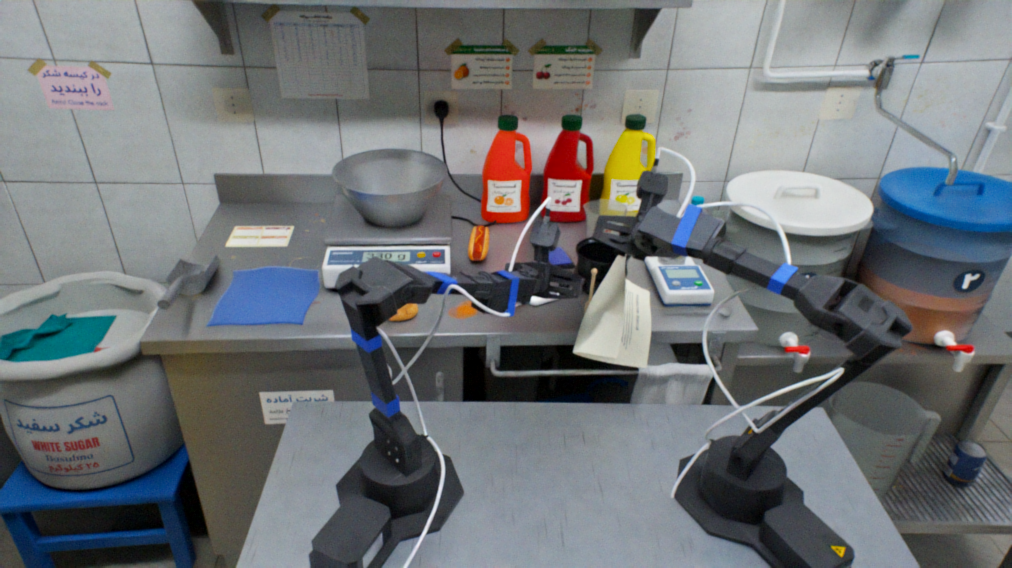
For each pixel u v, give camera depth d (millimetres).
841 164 2013
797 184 1833
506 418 1443
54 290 1901
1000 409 2643
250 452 1653
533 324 1520
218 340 1461
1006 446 2493
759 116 1923
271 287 1617
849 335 997
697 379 1514
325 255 1609
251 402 1575
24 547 1924
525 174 1849
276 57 1770
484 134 1903
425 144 1909
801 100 1908
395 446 1192
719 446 1280
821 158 1999
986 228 1747
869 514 1275
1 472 2113
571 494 1287
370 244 1648
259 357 1512
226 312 1533
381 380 1101
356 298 1027
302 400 1580
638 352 1490
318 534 1144
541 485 1302
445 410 1459
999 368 1991
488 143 1917
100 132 1851
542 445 1384
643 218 1239
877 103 1856
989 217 1779
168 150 1883
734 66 1849
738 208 1809
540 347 2046
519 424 1430
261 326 1497
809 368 1996
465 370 1954
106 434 1765
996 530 1899
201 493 1711
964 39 1855
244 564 1163
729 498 1223
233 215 1899
